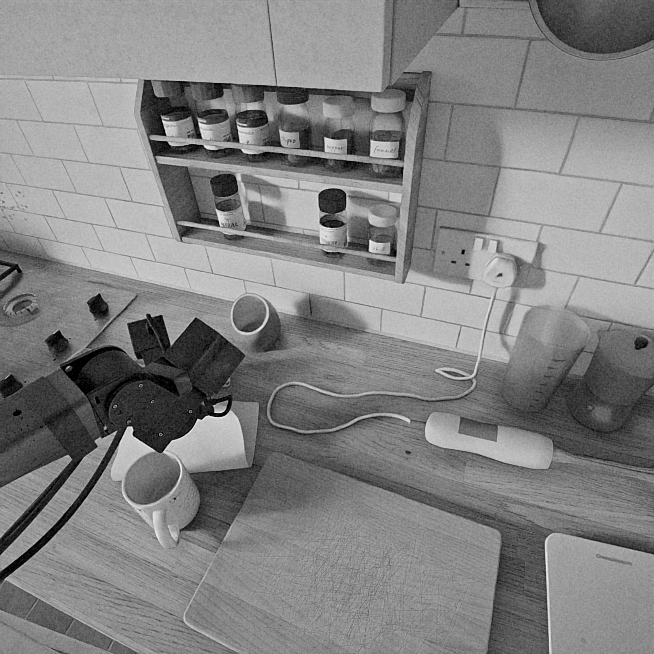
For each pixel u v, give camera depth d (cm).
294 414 73.2
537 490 61.9
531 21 44.8
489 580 52.1
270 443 69.4
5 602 132.6
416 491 62.7
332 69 25.2
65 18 28.6
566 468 64.1
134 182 81.4
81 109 73.7
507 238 62.3
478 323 76.0
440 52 49.9
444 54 49.9
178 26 26.5
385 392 75.0
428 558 54.3
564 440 67.4
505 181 57.5
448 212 63.6
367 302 81.9
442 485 63.2
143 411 39.7
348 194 67.4
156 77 29.5
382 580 52.7
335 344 84.4
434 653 47.1
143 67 29.3
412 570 53.4
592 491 61.3
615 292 62.8
